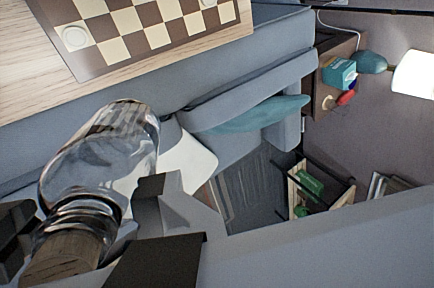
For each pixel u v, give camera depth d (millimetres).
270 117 974
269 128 1344
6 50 269
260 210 2615
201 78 583
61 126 436
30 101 299
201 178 1051
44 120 417
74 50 297
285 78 713
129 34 329
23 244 71
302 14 729
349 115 1775
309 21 750
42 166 441
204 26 393
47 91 306
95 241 59
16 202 71
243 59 642
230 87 633
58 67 304
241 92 630
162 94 535
